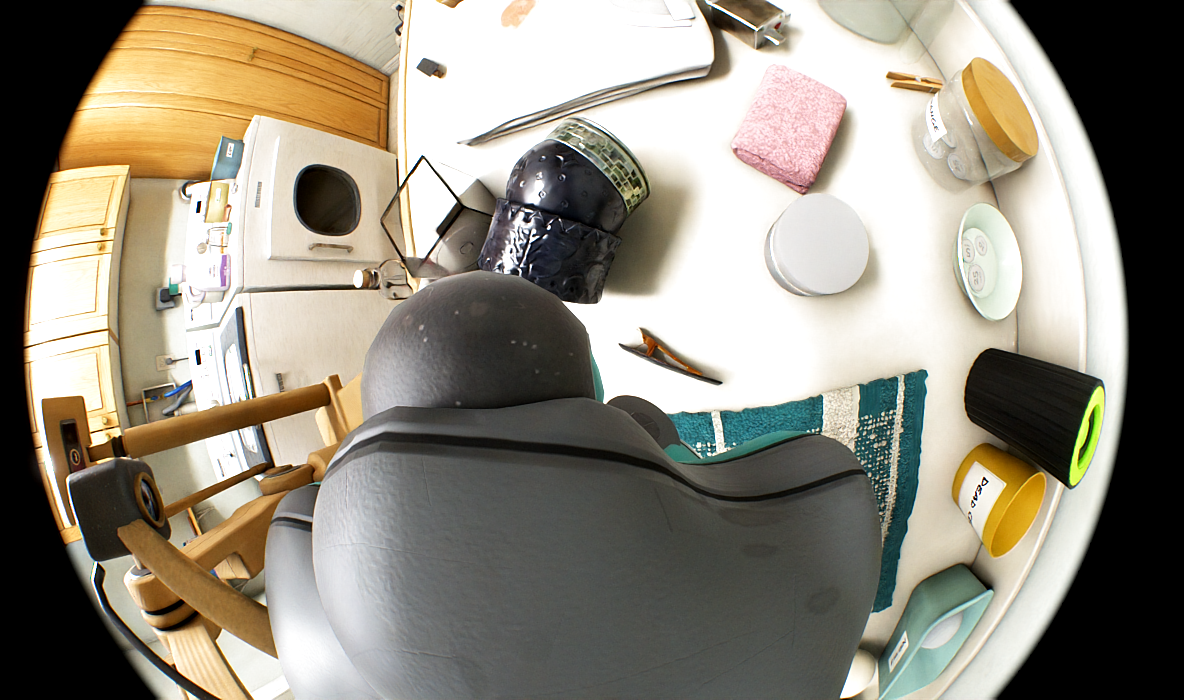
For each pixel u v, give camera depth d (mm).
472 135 274
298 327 937
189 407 822
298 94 995
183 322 862
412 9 333
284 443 812
